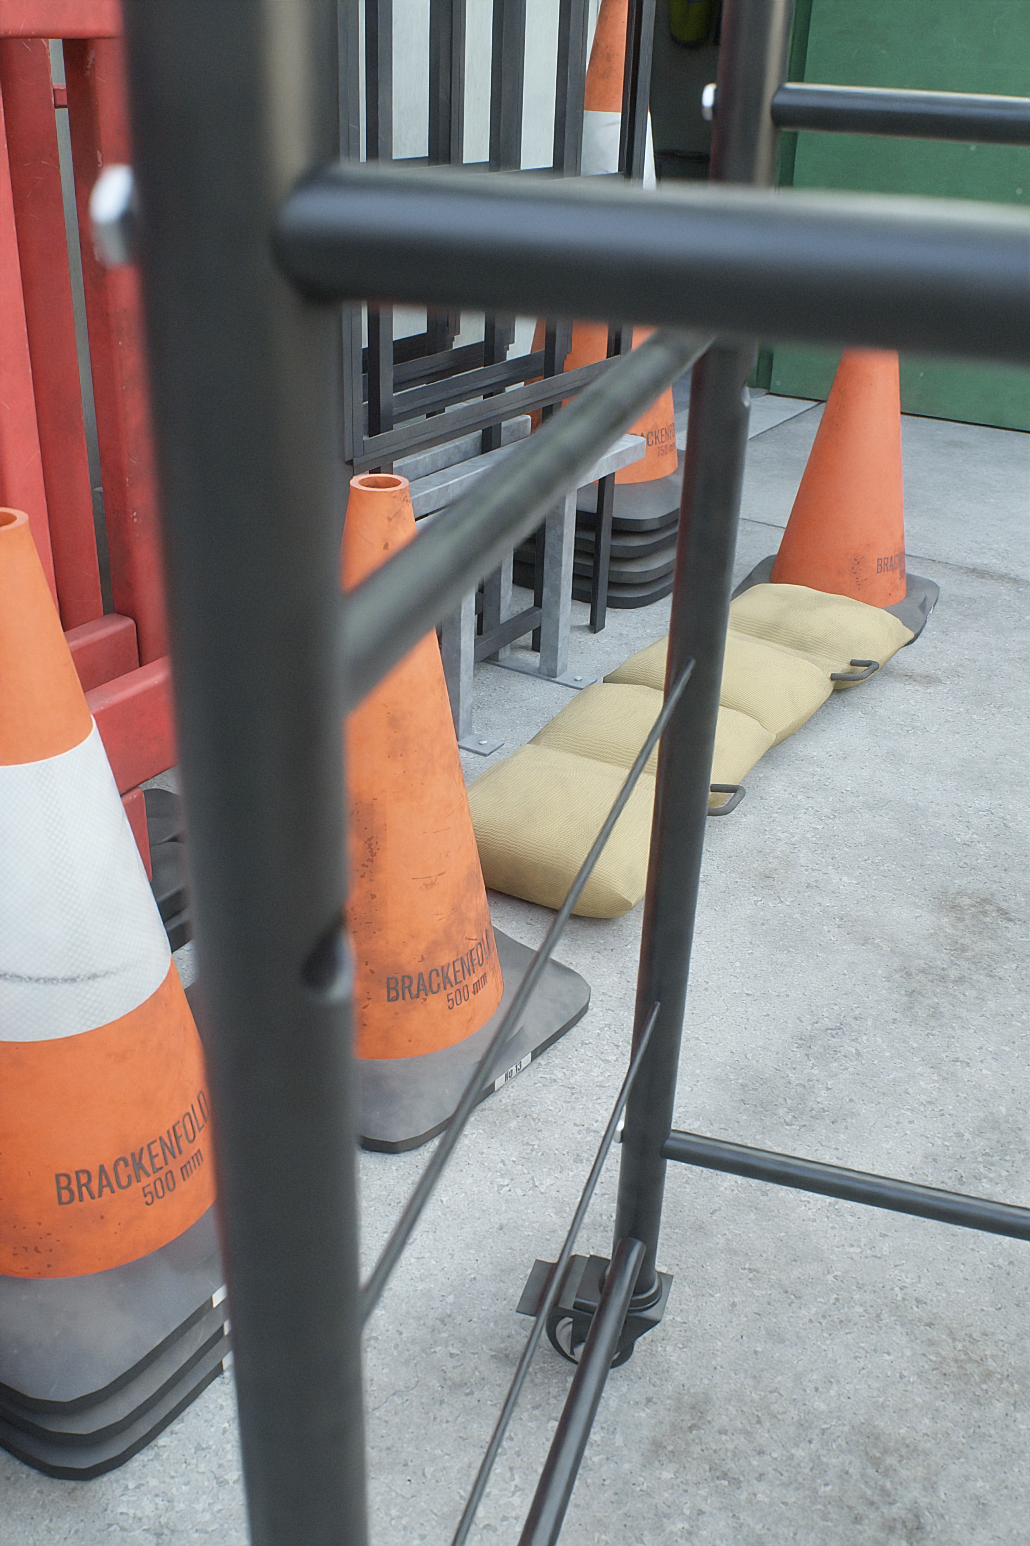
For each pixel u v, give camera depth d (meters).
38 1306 0.883
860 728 1.884
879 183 3.244
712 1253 1.069
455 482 1.787
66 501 1.448
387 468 1.619
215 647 0.216
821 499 2.156
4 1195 0.886
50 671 0.804
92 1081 0.874
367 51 1.414
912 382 3.396
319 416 0.206
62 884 0.832
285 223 0.189
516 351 2.526
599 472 1.905
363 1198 1.107
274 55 0.180
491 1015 1.265
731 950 1.422
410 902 1.170
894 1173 1.151
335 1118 0.266
